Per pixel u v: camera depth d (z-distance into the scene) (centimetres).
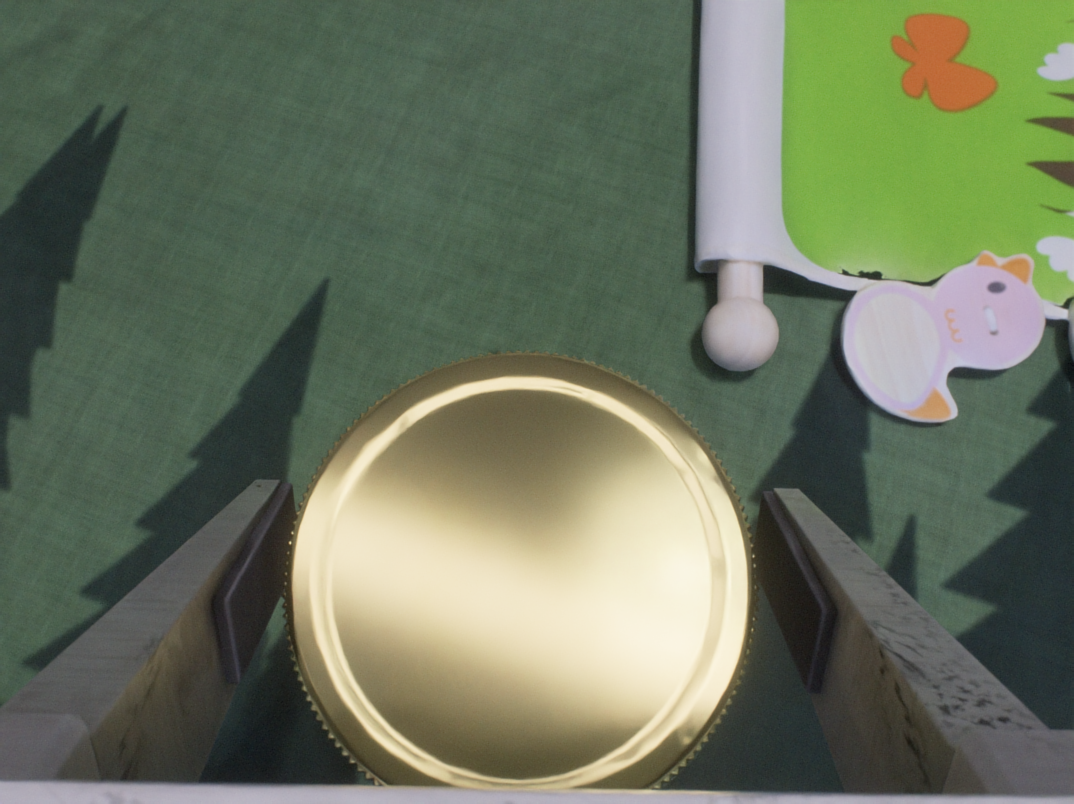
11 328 29.0
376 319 29.0
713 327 26.5
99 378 28.3
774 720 24.6
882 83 30.3
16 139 31.6
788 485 26.9
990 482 26.9
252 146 31.3
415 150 31.2
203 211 30.4
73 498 27.0
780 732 24.5
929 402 27.0
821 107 29.9
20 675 25.2
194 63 32.6
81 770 7.4
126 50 32.9
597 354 28.5
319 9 33.4
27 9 33.6
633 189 30.6
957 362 27.1
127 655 8.9
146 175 31.0
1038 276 28.5
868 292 27.7
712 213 28.1
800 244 28.4
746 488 26.9
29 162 31.2
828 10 31.1
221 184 30.8
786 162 29.3
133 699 8.5
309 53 32.7
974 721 8.1
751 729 24.5
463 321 28.9
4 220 30.4
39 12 33.6
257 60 32.6
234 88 32.2
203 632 10.4
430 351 28.6
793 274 29.4
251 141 31.4
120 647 9.0
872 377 27.2
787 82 30.3
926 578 25.9
